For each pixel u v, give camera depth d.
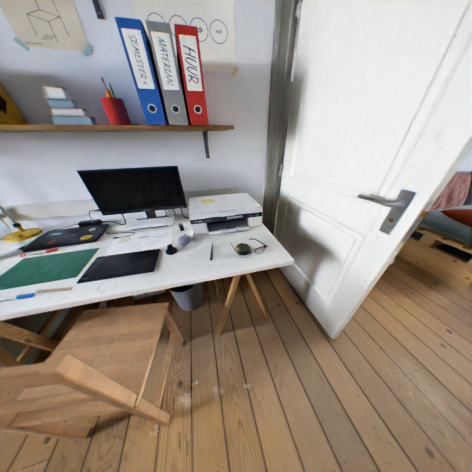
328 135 0.804
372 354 1.010
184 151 1.030
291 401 0.835
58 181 0.959
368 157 0.648
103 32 0.707
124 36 0.552
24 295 0.580
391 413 0.795
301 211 1.131
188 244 0.871
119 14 0.692
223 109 0.959
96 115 0.844
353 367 0.955
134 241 0.902
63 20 0.666
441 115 0.444
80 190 1.011
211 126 0.779
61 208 1.027
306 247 1.158
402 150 0.548
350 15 0.610
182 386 0.891
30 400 0.440
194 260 0.757
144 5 0.693
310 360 0.987
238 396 0.854
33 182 0.934
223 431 0.753
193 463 0.680
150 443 0.726
